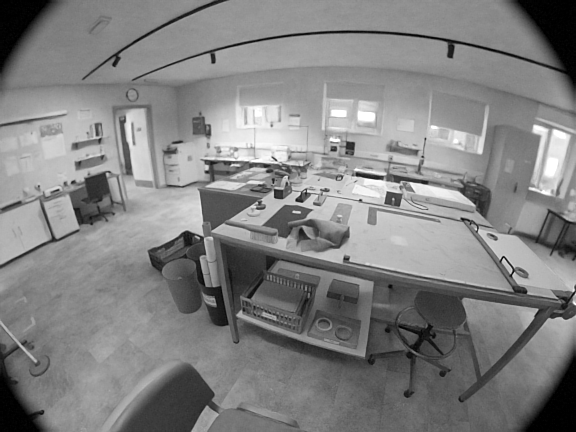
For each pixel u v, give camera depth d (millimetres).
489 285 629
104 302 1581
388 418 874
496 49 1218
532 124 2121
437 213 1334
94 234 2734
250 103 4176
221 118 4507
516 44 984
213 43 2208
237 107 4306
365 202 1448
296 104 3792
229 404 991
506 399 744
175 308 1662
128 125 4528
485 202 2797
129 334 1337
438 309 985
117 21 1183
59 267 1903
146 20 1323
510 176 2339
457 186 2656
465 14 939
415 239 989
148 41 1785
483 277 678
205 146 4966
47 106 2122
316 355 1334
